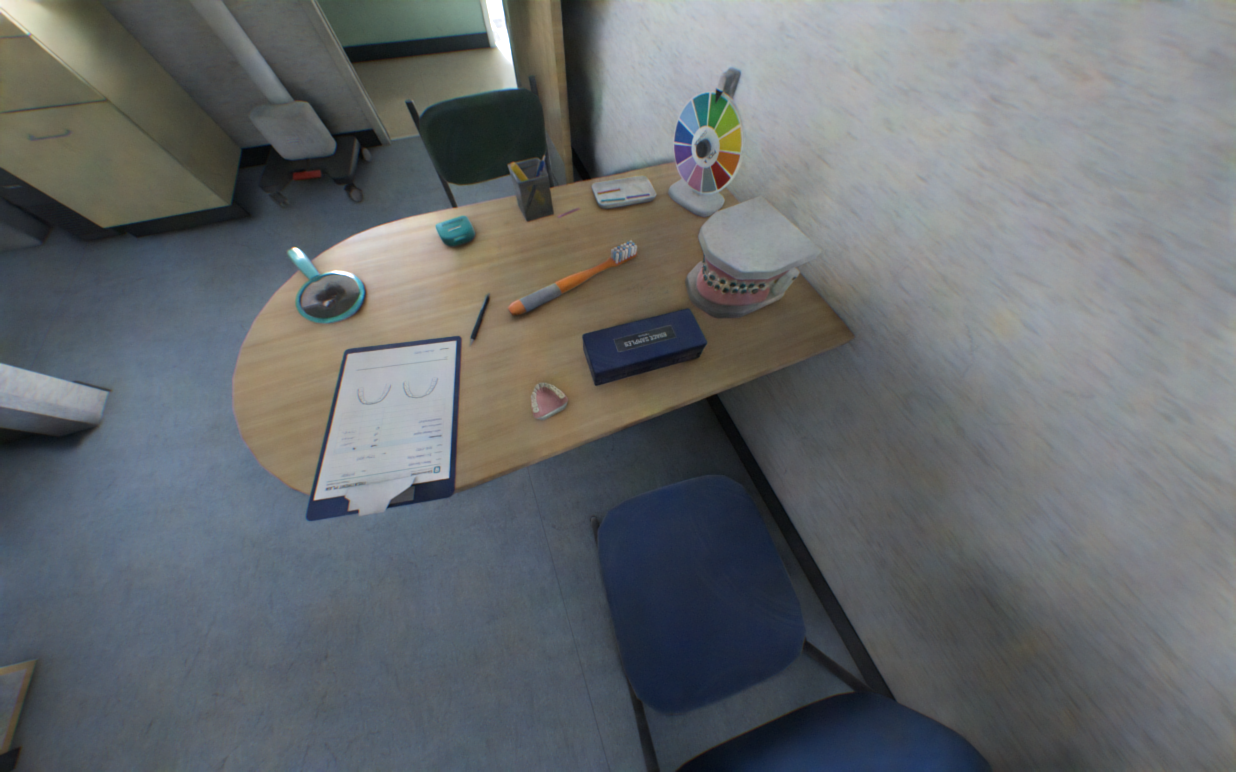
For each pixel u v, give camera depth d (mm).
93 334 1428
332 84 1838
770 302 673
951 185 450
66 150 1327
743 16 662
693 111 673
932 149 456
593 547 1122
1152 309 336
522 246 733
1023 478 479
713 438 1317
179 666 942
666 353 551
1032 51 354
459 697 934
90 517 1106
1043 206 381
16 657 938
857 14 487
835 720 460
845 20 503
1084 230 360
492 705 929
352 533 1114
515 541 1121
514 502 1178
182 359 1389
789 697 961
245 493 1159
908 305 549
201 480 1173
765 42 636
